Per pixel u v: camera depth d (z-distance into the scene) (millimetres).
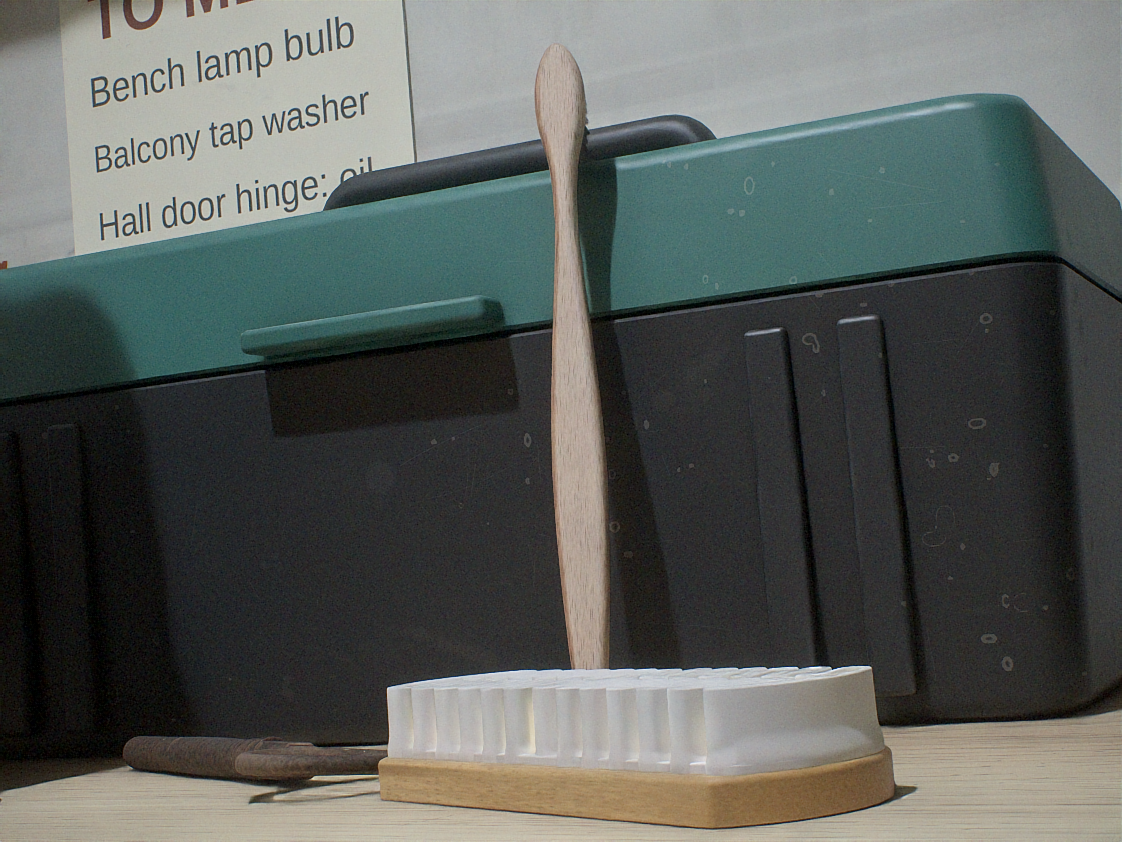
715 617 477
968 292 449
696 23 803
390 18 872
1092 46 725
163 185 931
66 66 963
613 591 489
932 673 453
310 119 891
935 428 453
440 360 511
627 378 487
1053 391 445
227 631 541
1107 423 500
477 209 513
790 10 784
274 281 539
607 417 489
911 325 455
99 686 559
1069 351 451
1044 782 337
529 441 499
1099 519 476
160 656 552
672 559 482
